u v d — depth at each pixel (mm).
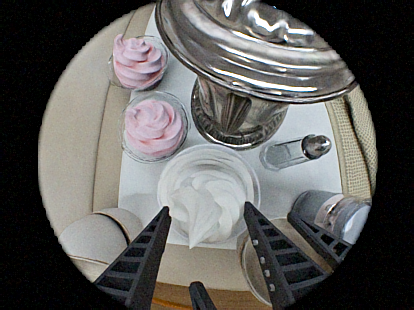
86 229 127
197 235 58
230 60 64
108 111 247
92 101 240
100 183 237
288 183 223
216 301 844
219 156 168
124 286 68
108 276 65
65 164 221
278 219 143
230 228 103
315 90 64
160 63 202
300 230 99
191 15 63
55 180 213
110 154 239
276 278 64
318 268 61
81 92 232
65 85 219
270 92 66
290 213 102
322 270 59
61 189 217
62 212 215
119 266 75
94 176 243
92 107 240
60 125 218
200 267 219
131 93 245
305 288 55
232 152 171
